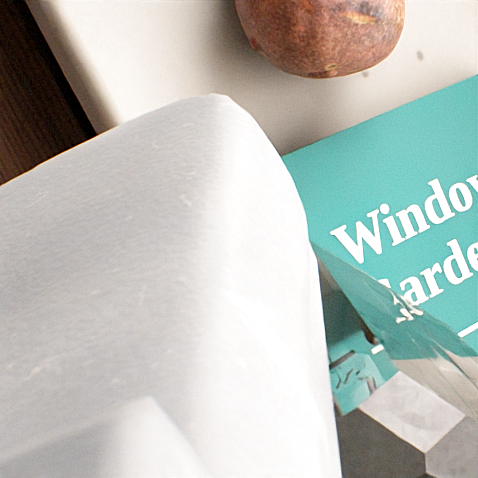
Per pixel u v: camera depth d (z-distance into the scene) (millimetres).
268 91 339
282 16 302
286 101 342
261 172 54
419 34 371
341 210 336
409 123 352
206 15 330
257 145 57
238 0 312
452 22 379
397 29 321
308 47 308
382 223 343
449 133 359
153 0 321
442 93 359
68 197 55
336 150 337
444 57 376
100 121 317
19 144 352
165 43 322
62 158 63
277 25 304
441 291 351
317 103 348
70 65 313
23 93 354
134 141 59
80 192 55
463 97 364
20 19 356
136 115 316
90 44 310
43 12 308
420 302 347
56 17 306
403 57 367
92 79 310
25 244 52
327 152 335
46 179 60
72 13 307
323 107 349
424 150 354
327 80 351
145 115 64
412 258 347
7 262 51
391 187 346
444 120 359
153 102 319
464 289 356
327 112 350
